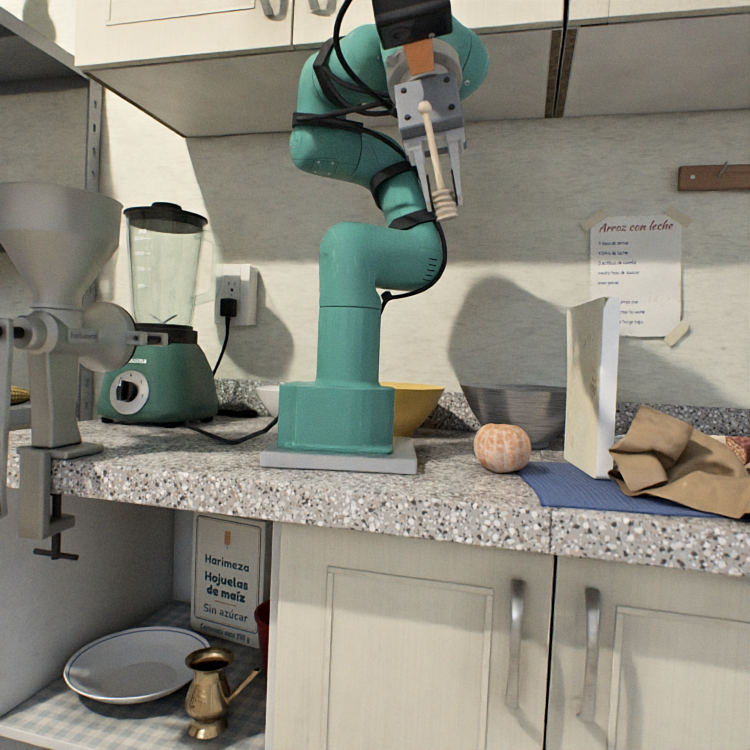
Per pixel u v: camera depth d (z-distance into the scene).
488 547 0.601
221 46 0.858
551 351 1.057
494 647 0.602
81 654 0.942
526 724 0.596
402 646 0.626
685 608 0.557
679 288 0.997
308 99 0.798
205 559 1.098
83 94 1.288
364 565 0.634
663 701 0.563
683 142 0.996
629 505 0.558
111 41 0.904
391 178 0.840
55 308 0.652
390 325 1.129
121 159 1.268
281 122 1.117
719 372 0.991
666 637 0.561
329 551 0.644
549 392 0.830
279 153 1.177
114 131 1.270
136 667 0.968
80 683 0.881
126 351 0.737
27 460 0.650
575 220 1.042
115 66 0.917
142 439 0.824
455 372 1.100
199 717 0.800
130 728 0.820
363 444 0.697
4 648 0.834
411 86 0.574
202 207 1.222
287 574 0.657
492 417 0.879
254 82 0.951
